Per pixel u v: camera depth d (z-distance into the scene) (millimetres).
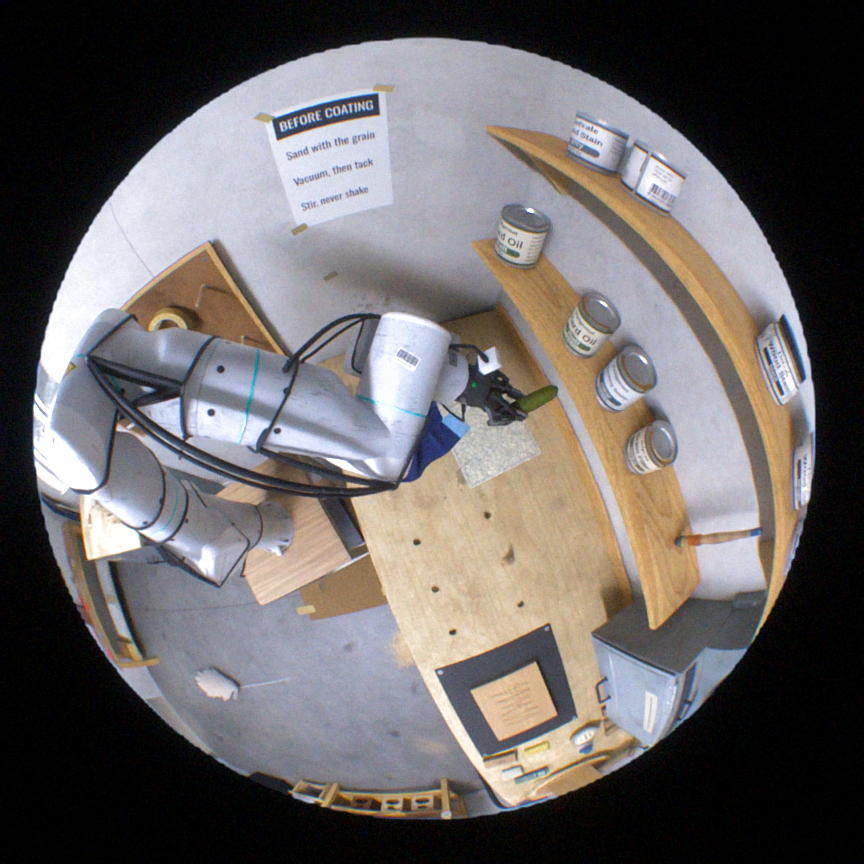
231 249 434
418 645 641
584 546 721
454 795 700
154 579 1378
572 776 287
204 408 208
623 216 217
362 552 921
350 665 1311
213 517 394
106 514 677
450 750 1052
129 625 1135
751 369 138
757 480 218
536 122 323
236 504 571
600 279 474
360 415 326
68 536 691
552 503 765
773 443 117
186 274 402
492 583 698
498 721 521
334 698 1214
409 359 343
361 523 752
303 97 188
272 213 408
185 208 282
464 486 784
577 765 345
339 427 301
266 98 150
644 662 296
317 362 938
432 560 721
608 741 409
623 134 153
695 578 351
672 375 386
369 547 732
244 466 1474
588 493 765
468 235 646
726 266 182
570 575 695
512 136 283
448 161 421
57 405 74
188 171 211
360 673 1294
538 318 530
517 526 747
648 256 330
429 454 809
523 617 662
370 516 759
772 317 126
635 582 605
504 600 681
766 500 192
